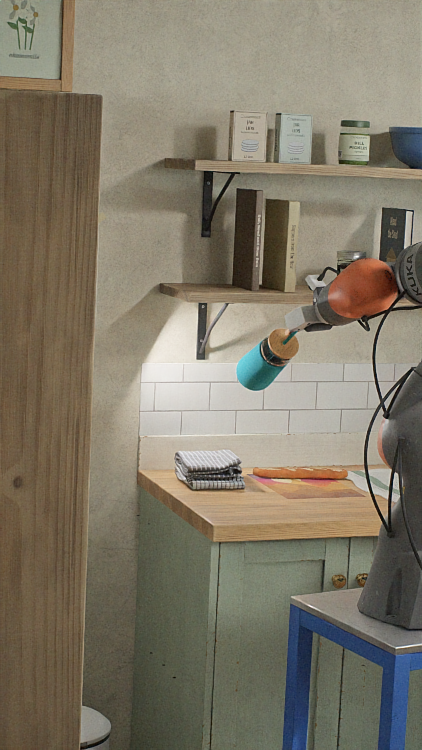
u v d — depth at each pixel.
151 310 4.085
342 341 4.272
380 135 4.219
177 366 4.124
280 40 4.089
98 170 1.192
